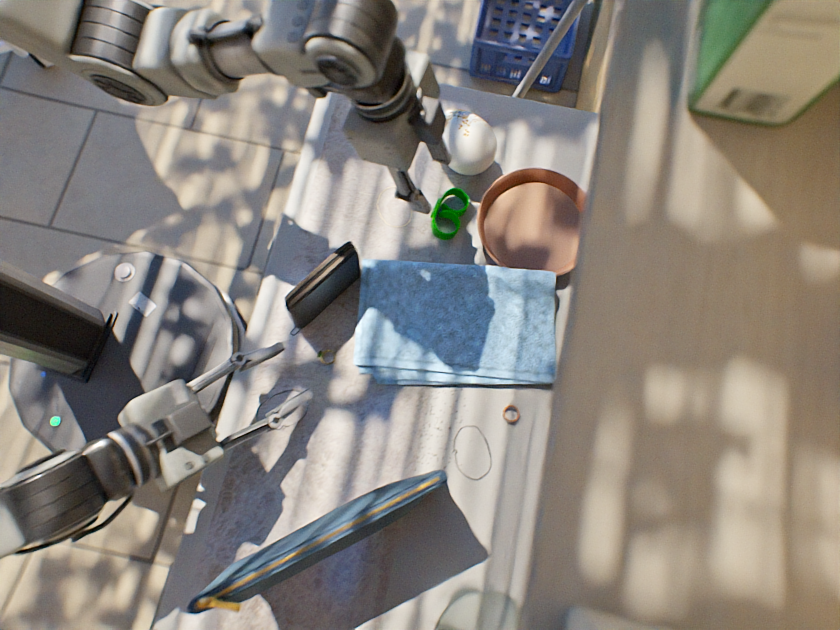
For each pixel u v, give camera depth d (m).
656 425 0.325
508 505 0.753
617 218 0.357
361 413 0.779
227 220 1.785
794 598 0.303
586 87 1.731
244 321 1.603
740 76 0.337
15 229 1.773
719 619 0.300
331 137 0.885
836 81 0.330
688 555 0.308
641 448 0.321
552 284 0.780
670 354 0.335
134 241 1.767
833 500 0.315
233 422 0.778
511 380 0.782
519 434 0.776
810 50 0.312
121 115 1.877
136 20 0.609
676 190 0.361
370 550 0.735
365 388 0.787
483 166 0.821
